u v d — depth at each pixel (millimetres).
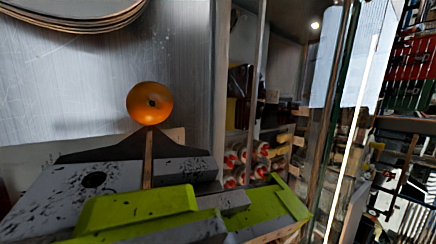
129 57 156
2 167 121
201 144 231
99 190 54
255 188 88
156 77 175
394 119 2395
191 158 82
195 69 201
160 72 176
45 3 91
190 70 197
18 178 127
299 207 82
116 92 155
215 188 80
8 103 117
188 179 76
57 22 102
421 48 1933
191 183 78
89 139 150
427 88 1952
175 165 74
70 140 141
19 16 97
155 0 159
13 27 111
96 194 52
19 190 129
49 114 131
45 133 131
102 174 60
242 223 67
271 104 563
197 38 194
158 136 107
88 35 135
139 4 121
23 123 123
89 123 148
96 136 152
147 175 191
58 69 128
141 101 128
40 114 127
